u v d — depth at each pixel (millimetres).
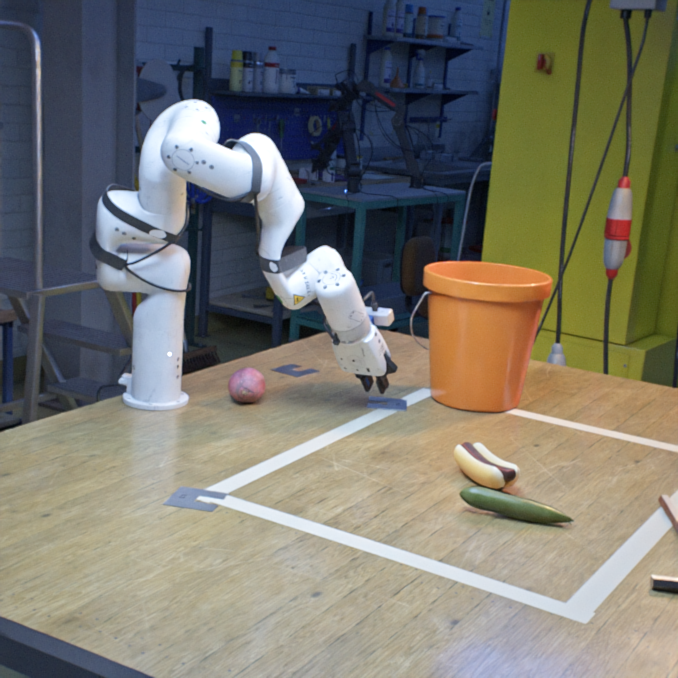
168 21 5466
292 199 2020
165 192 2013
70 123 4424
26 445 1929
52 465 1845
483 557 1612
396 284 6242
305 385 2404
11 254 4884
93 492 1745
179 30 5544
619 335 3844
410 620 1413
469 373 2271
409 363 2650
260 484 1823
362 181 6266
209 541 1597
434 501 1806
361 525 1690
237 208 5818
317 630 1371
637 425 2298
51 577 1462
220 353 5758
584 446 2139
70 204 4501
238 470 1878
